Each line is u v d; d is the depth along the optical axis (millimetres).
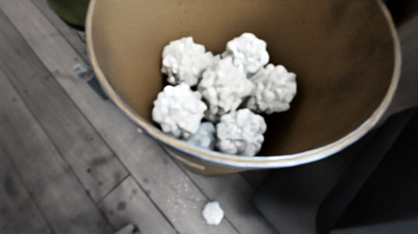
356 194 189
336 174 264
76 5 321
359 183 197
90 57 154
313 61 303
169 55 331
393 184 164
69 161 600
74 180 580
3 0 847
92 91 693
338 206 190
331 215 190
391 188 162
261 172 610
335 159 307
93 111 665
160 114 287
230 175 602
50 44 765
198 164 222
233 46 347
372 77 185
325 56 275
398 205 143
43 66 725
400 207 141
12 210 543
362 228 154
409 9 302
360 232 156
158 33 330
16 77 704
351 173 218
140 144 628
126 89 233
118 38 230
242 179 599
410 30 250
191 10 339
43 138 623
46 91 687
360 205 173
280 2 303
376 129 280
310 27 289
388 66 170
